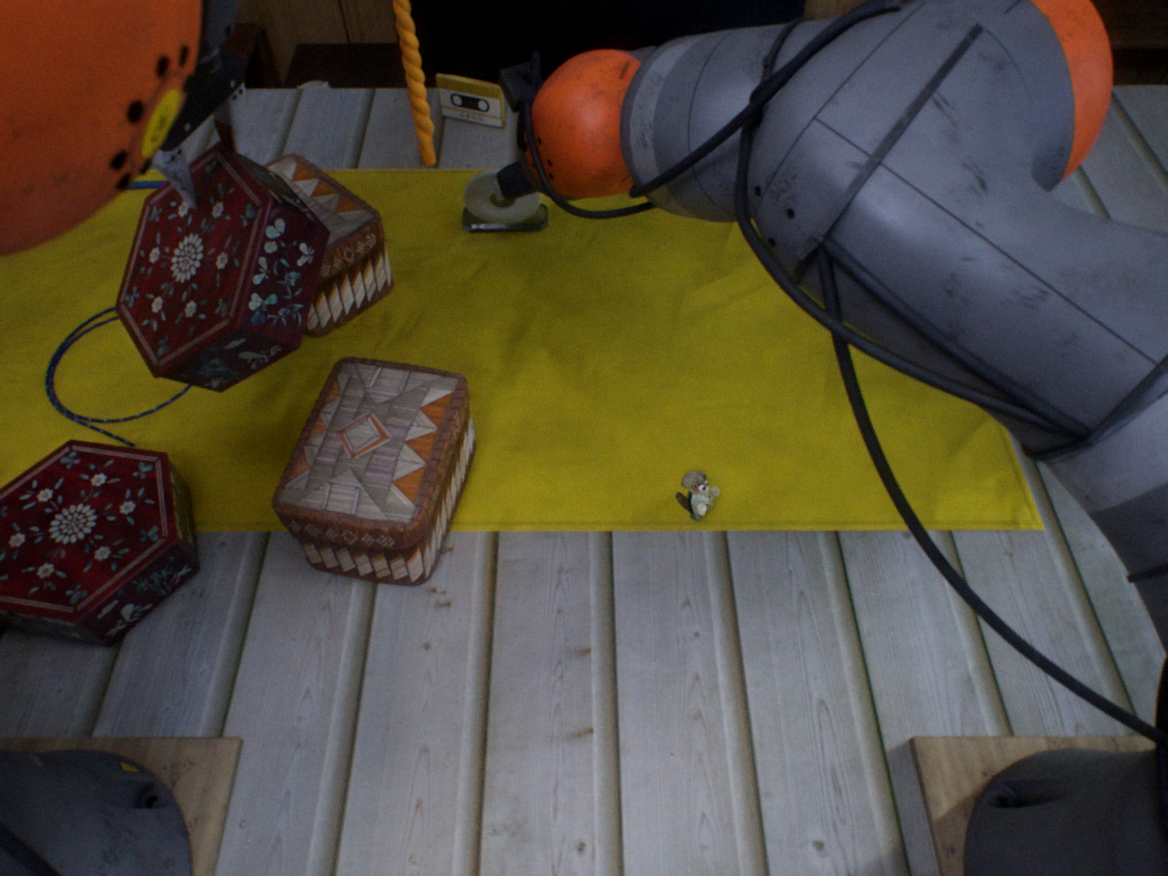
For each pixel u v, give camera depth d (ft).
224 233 2.247
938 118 1.298
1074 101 1.380
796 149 1.365
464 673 2.547
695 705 2.487
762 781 2.360
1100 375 1.247
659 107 1.936
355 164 4.017
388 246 3.671
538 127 2.503
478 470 2.978
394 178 3.949
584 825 2.295
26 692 2.519
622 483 2.943
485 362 3.275
